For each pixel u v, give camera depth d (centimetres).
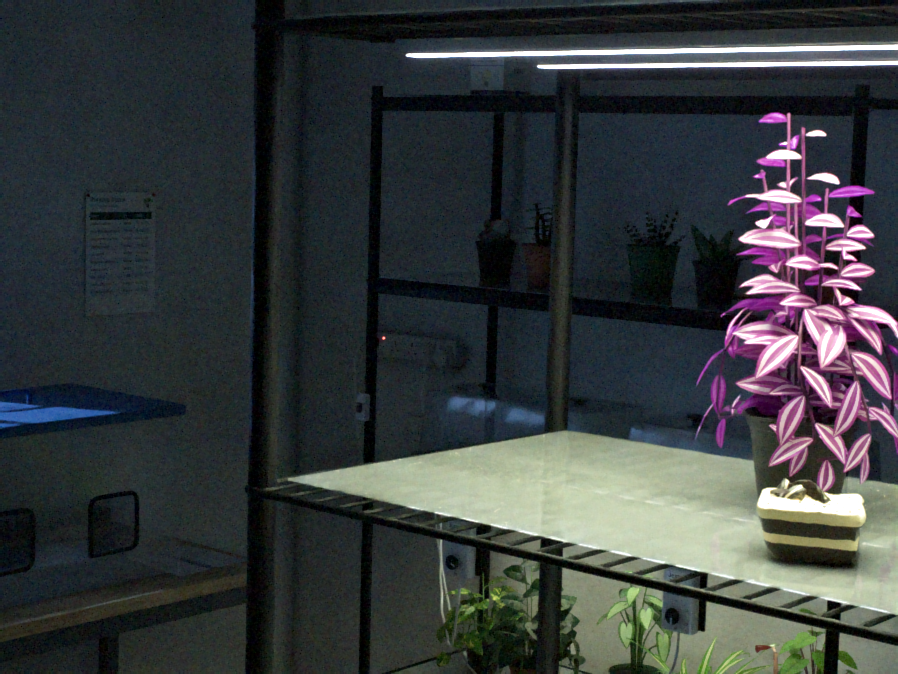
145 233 419.9
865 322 137.0
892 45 118.4
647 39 131.6
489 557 415.3
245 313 447.7
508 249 381.7
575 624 373.2
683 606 322.1
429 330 430.3
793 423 134.0
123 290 416.5
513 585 417.4
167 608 357.6
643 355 387.0
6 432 331.9
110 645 414.6
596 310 335.4
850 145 349.1
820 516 121.7
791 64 145.5
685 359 379.5
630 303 334.8
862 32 119.5
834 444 133.6
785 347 135.3
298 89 454.1
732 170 368.1
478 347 419.8
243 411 450.5
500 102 348.1
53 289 401.6
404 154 432.0
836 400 137.8
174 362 431.3
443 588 433.1
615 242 390.1
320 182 452.8
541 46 138.5
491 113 412.0
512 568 369.7
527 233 407.1
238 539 453.6
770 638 369.7
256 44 143.9
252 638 149.4
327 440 457.7
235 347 446.2
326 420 457.4
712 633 379.6
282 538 465.8
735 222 368.5
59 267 402.3
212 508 445.6
